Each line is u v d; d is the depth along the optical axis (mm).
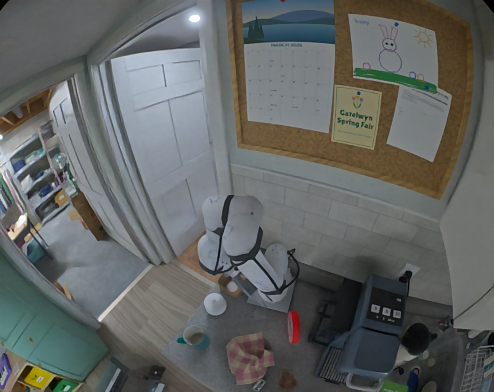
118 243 2208
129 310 1496
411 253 467
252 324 660
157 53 1062
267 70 400
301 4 253
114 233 2023
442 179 304
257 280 468
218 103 531
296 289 767
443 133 253
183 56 1262
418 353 284
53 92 1487
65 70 627
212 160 2070
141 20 429
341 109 372
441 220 350
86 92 842
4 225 1716
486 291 104
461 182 268
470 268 175
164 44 1292
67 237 2290
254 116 498
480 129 170
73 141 1198
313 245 683
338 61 309
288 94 416
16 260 583
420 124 281
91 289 1628
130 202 1489
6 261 486
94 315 1383
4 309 301
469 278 167
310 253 716
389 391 289
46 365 458
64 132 1193
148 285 1741
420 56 193
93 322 1224
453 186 301
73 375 666
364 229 529
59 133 1298
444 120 236
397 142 338
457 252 239
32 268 736
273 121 480
